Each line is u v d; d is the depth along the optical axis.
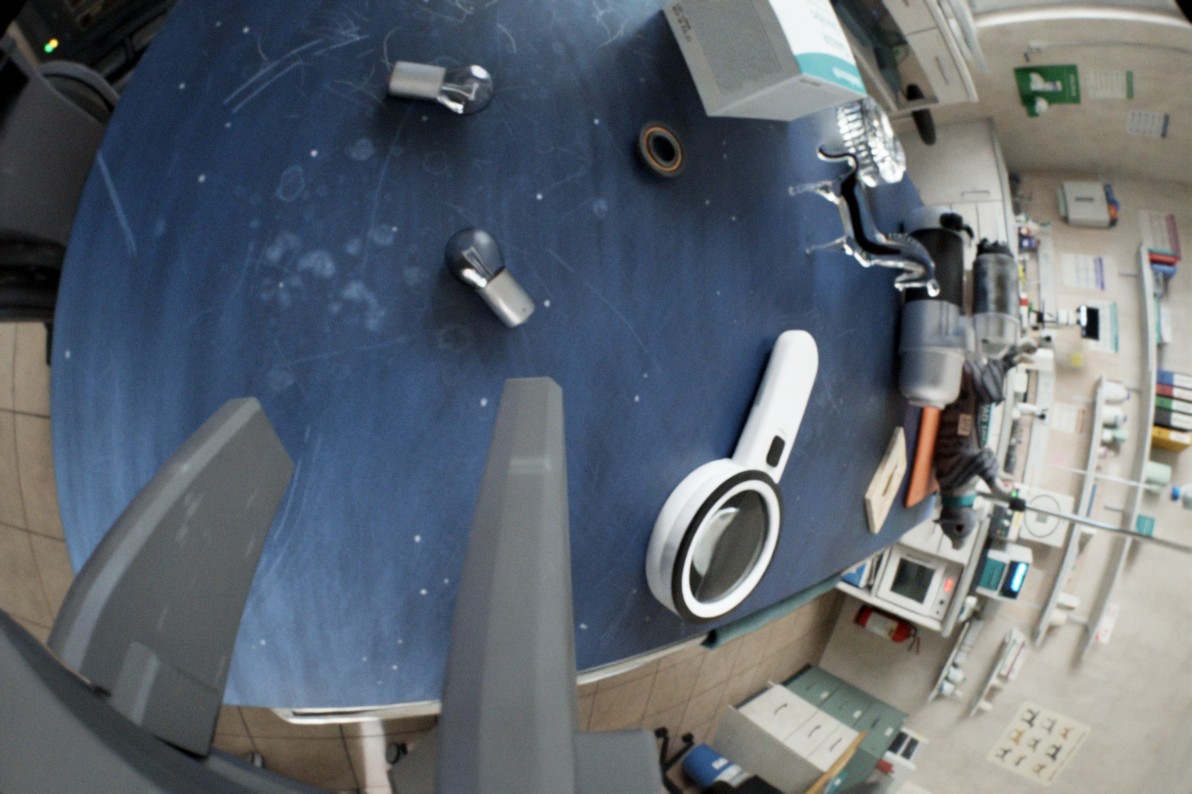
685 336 0.228
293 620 0.134
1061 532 1.160
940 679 1.520
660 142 0.198
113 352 0.080
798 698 1.912
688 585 0.228
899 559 1.731
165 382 0.096
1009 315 0.300
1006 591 1.237
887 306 0.405
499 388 0.174
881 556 1.905
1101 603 0.851
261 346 0.118
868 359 0.383
